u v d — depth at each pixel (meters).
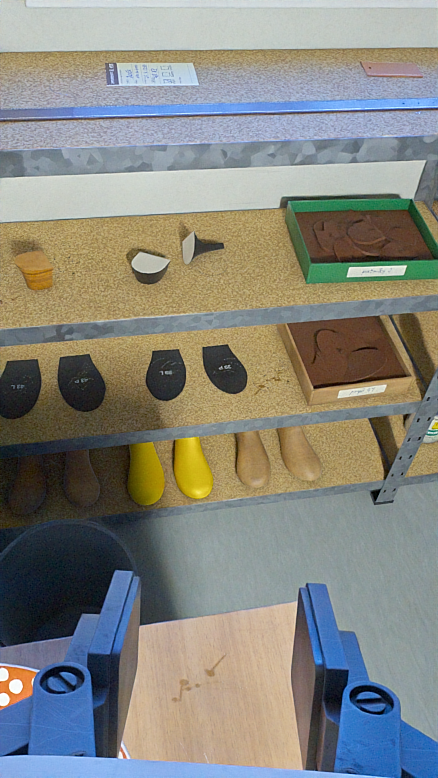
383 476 1.750
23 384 1.451
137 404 1.440
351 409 1.476
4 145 0.889
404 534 1.779
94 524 1.340
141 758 0.589
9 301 1.159
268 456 1.767
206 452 1.762
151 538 1.722
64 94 0.991
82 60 1.067
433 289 1.257
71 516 1.613
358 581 1.683
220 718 0.615
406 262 1.235
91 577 1.493
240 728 0.611
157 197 1.333
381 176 1.394
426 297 1.249
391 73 1.106
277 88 1.050
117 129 0.936
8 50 1.077
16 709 0.141
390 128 0.990
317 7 1.093
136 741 0.598
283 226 1.355
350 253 1.271
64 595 1.539
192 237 1.240
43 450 1.383
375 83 1.084
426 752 0.136
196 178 1.317
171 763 0.114
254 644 0.661
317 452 1.786
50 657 0.640
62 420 1.399
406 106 1.032
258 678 0.640
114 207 1.332
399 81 1.095
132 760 0.114
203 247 1.256
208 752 0.596
